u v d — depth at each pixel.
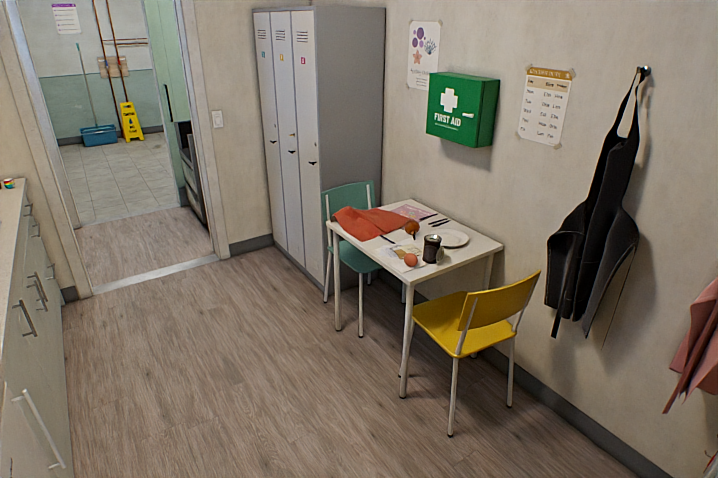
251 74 3.003
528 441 1.956
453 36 2.052
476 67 1.987
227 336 2.601
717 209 1.326
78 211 4.258
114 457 1.855
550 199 1.838
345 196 2.686
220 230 3.317
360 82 2.486
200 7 2.658
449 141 2.257
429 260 1.934
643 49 1.389
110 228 3.915
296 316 2.785
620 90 1.485
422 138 2.427
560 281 1.849
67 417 1.870
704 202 1.353
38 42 5.845
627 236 1.498
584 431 1.975
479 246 2.096
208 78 2.853
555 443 1.944
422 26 2.200
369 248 2.070
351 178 2.717
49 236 2.669
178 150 4.115
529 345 2.144
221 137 3.056
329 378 2.306
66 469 1.565
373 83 2.538
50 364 1.865
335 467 1.840
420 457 1.886
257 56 2.937
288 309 2.851
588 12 1.505
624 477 1.785
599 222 1.596
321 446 1.932
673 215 1.443
